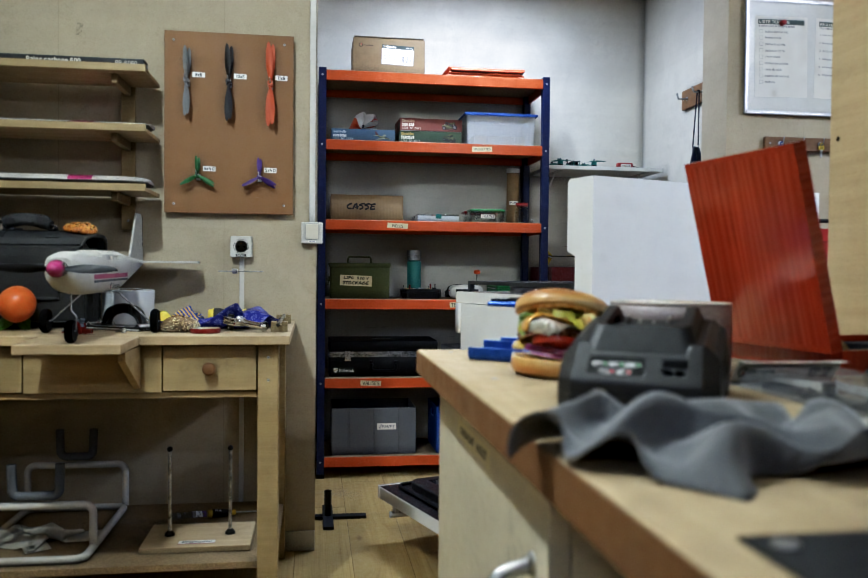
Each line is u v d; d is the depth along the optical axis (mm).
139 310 2322
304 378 2862
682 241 2009
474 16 4328
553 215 4421
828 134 3129
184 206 2755
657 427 505
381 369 3932
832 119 1390
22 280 2325
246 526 2480
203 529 2448
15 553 2273
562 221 4429
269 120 2759
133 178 2541
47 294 2339
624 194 1922
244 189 2783
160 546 2294
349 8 4231
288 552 2854
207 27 2781
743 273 1044
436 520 2576
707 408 513
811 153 3121
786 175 932
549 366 872
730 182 1025
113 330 2303
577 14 4410
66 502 2282
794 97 3082
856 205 1328
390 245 4295
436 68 4306
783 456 468
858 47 1325
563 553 640
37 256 2339
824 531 369
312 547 2874
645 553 373
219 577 2616
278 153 2796
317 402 3852
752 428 467
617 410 567
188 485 2813
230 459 2406
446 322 4350
